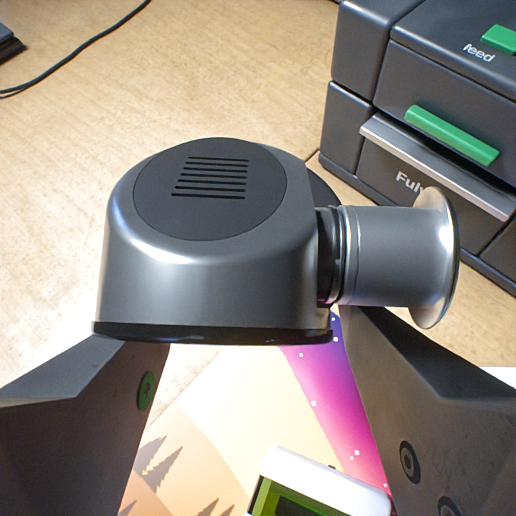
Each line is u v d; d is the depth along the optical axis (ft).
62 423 0.222
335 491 0.754
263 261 0.192
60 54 1.554
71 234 1.162
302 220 0.221
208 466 0.859
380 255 0.228
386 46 0.793
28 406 0.193
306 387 0.923
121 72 1.485
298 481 0.765
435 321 0.243
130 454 0.317
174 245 0.195
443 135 0.790
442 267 0.229
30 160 1.304
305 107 1.354
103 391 0.266
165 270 0.188
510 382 0.554
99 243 1.143
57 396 0.234
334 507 0.742
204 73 1.460
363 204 1.160
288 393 0.919
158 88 1.434
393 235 0.231
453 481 0.226
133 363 0.309
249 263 0.189
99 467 0.268
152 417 0.917
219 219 0.218
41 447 0.205
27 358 0.996
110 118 1.376
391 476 0.308
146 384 0.335
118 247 0.205
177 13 1.640
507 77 0.669
